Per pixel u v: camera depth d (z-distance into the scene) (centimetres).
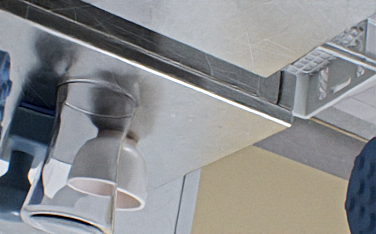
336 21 31.9
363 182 11.3
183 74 40.8
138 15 34.3
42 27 37.2
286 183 228.2
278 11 31.9
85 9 38.7
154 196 190.2
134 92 42.9
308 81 215.6
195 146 49.8
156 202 189.9
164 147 51.0
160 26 35.0
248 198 218.9
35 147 46.8
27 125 46.5
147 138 49.9
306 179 233.0
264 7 31.8
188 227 191.8
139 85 41.8
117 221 182.5
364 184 11.2
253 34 34.2
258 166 224.6
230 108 42.8
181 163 53.7
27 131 46.4
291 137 235.0
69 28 37.9
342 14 31.3
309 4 31.0
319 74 210.5
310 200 231.2
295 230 224.4
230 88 42.2
